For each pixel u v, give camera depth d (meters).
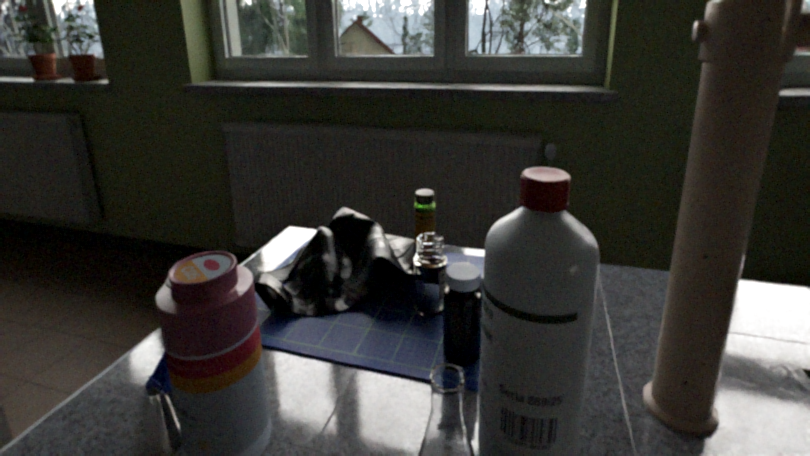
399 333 0.573
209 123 2.676
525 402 0.346
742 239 0.378
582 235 0.333
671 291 0.422
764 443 0.415
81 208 3.028
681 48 1.867
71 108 2.977
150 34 2.634
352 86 2.300
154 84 2.722
